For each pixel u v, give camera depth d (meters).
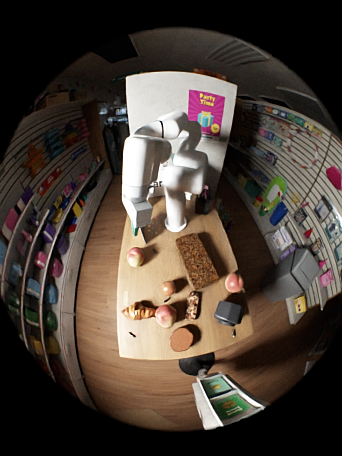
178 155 0.427
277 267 1.082
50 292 0.613
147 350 0.292
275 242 1.457
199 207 0.658
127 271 0.483
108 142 2.111
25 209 0.369
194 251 0.492
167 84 0.410
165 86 0.422
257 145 1.826
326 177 0.453
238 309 0.319
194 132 0.438
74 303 0.952
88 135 1.418
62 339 0.420
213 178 1.107
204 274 0.432
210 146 0.840
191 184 0.394
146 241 0.579
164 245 0.569
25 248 0.388
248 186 2.105
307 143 0.594
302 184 0.990
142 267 0.499
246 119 1.807
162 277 0.478
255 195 2.069
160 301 0.418
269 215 1.826
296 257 0.746
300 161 0.893
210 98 0.505
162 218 0.670
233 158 2.936
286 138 0.994
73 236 1.206
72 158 1.286
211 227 0.642
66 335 0.520
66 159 1.133
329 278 0.383
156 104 0.531
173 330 0.350
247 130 1.952
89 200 1.646
